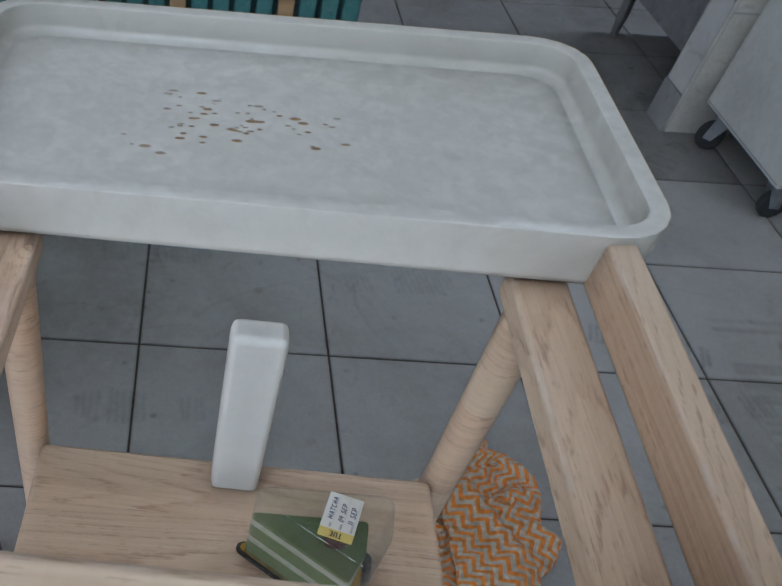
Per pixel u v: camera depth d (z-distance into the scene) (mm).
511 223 408
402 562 570
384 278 1666
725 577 295
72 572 144
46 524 579
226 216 419
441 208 452
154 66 551
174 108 514
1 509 1255
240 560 566
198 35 570
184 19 562
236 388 508
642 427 360
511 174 478
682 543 323
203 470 617
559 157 493
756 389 1494
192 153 480
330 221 415
